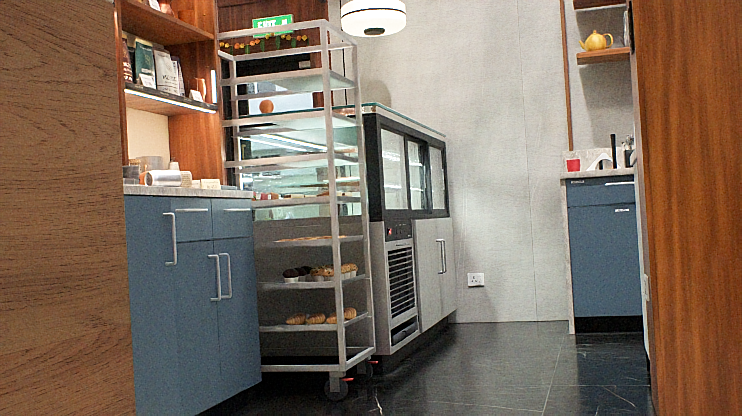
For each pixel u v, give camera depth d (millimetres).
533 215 5485
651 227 2682
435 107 5671
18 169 871
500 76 5545
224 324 3080
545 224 5463
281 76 3443
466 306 5613
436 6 5668
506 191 5535
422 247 4598
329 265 3740
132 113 3212
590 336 4687
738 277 2610
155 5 2984
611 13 5341
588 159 5363
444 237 5263
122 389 1031
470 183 5604
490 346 4546
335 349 3832
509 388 3424
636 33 2694
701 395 2641
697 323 2645
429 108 5683
